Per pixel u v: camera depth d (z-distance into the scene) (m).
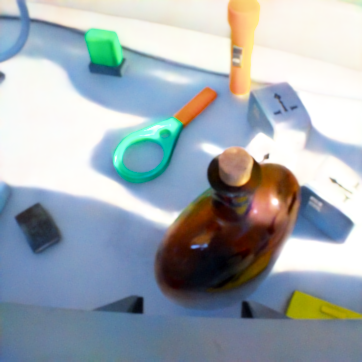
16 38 0.648
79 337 0.063
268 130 0.487
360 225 0.469
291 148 0.508
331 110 0.549
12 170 0.526
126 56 0.612
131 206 0.494
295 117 0.475
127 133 0.544
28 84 0.596
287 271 0.448
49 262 0.464
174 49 0.615
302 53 0.592
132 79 0.589
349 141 0.524
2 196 0.490
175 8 0.606
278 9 0.548
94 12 0.667
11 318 0.068
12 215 0.494
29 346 0.058
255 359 0.058
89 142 0.541
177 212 0.488
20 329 0.064
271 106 0.484
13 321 0.067
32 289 0.449
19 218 0.479
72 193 0.506
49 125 0.557
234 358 0.058
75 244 0.474
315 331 0.069
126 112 0.561
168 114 0.556
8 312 0.071
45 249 0.471
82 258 0.465
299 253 0.457
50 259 0.466
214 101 0.564
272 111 0.480
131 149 0.532
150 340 0.063
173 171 0.514
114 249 0.469
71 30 0.643
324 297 0.432
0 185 0.488
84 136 0.546
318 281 0.441
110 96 0.576
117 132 0.546
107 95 0.577
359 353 0.059
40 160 0.531
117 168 0.505
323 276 0.443
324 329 0.070
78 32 0.639
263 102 0.486
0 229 0.486
